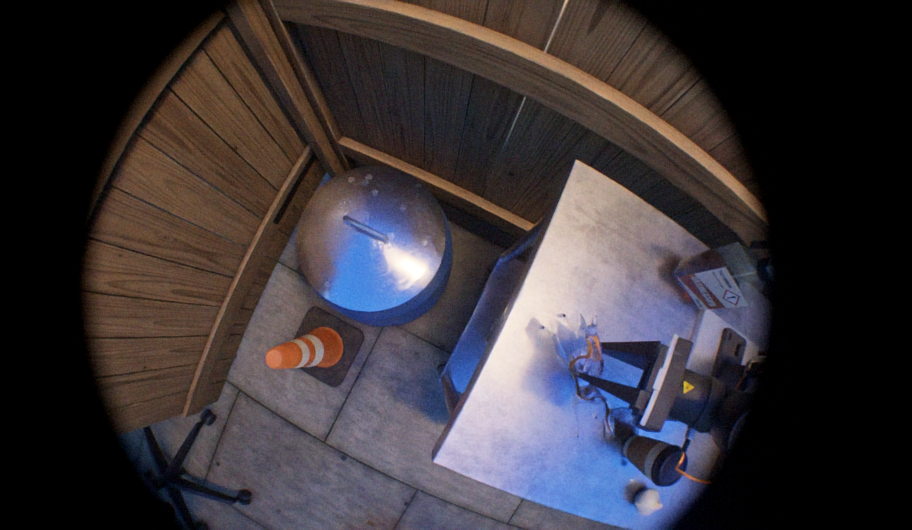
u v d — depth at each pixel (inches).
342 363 48.02
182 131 21.12
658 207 22.31
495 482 16.62
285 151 37.17
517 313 17.92
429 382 48.64
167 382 31.40
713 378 9.43
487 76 17.93
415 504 45.90
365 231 25.11
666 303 18.07
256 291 45.71
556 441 16.95
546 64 14.99
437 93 23.62
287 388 48.19
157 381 29.46
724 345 16.71
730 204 15.33
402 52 20.43
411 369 48.87
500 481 16.63
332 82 28.04
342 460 46.78
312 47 23.39
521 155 26.40
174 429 46.58
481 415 17.16
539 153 24.82
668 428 16.98
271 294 50.14
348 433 47.40
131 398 25.47
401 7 15.52
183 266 28.50
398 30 16.95
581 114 17.00
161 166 20.73
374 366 48.87
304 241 25.56
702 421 8.90
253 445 46.74
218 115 24.07
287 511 45.22
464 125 26.75
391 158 39.16
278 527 44.69
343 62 24.21
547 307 17.98
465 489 46.33
